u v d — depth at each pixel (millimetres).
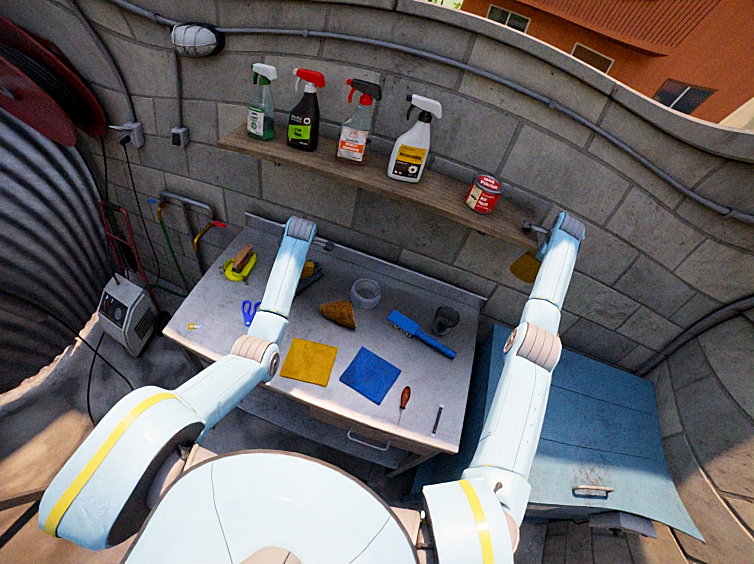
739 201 663
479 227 849
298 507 256
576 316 1226
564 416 1019
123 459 250
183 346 958
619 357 1319
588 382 1131
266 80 754
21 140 1032
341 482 304
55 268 1274
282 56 791
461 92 767
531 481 853
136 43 804
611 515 892
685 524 808
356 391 989
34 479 1134
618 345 1266
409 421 962
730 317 929
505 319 1360
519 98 727
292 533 237
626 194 799
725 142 571
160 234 1645
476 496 338
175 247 1692
